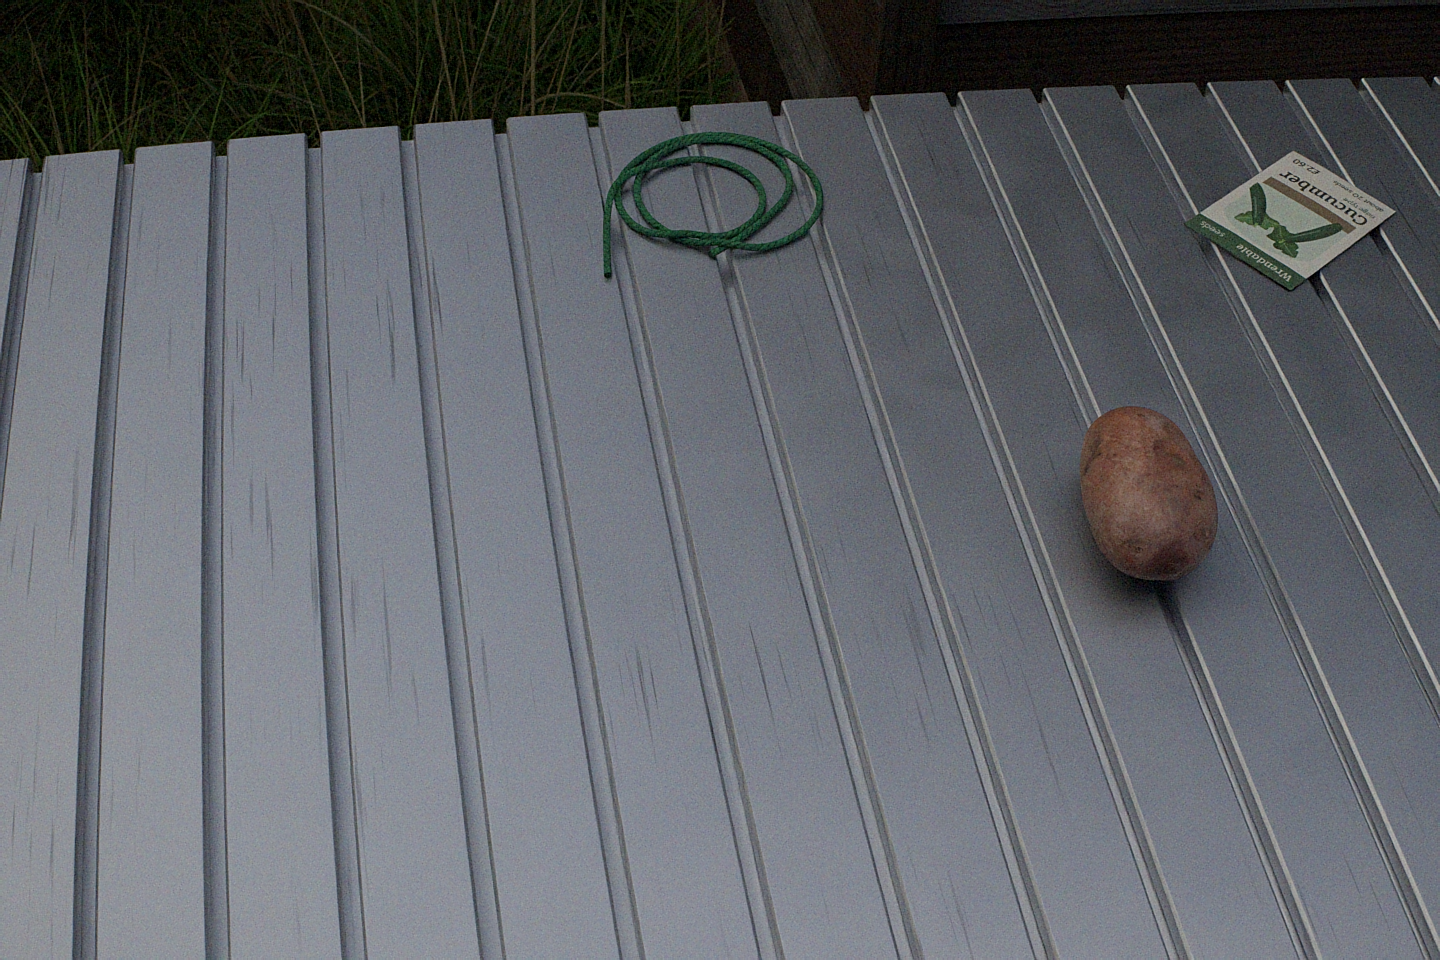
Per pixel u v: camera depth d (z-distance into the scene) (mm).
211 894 866
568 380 1092
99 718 929
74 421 1050
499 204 1196
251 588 976
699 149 1255
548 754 917
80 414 1054
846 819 901
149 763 899
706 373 1101
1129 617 993
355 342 1104
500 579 990
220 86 2630
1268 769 931
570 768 912
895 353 1121
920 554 1032
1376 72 1936
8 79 2626
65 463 1028
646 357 1126
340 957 835
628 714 936
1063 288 1169
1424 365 1140
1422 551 1035
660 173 1224
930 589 1016
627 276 1174
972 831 899
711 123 1264
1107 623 990
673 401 1084
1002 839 911
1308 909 876
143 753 903
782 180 1226
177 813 881
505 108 2481
